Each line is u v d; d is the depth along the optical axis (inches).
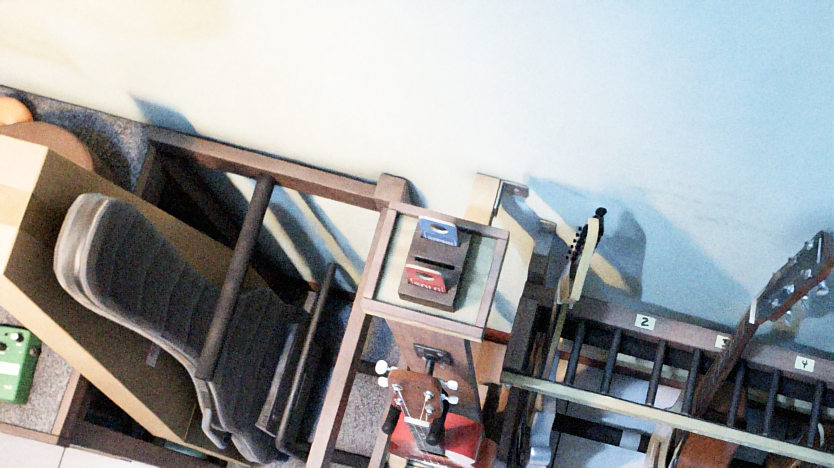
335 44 38.55
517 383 53.96
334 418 49.57
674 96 36.21
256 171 51.83
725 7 30.15
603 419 84.45
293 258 73.23
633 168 43.25
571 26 33.25
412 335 40.97
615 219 49.78
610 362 55.26
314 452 49.19
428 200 53.66
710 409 60.98
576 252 47.44
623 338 56.89
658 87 35.85
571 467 83.48
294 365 70.19
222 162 51.72
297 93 43.96
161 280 46.19
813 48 31.15
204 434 64.11
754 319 48.11
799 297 44.33
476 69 37.81
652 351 57.00
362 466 77.97
